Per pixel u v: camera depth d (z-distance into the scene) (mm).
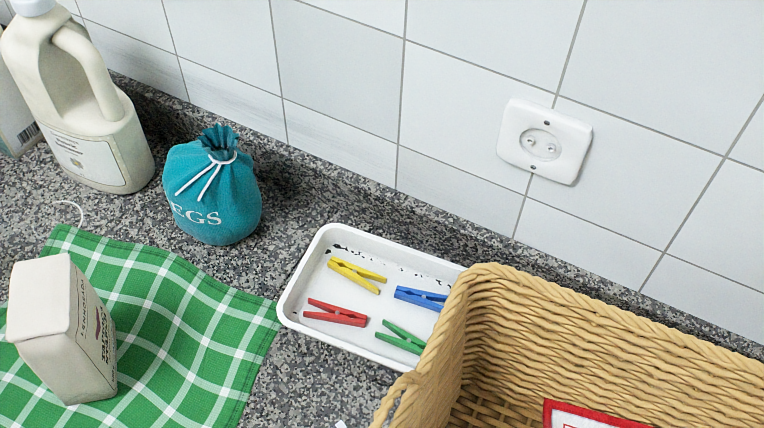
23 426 735
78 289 682
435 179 796
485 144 714
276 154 880
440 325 581
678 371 606
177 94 919
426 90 696
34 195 911
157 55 873
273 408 757
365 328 811
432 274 846
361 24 671
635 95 583
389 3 635
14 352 783
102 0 840
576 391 696
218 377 775
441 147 750
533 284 606
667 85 561
